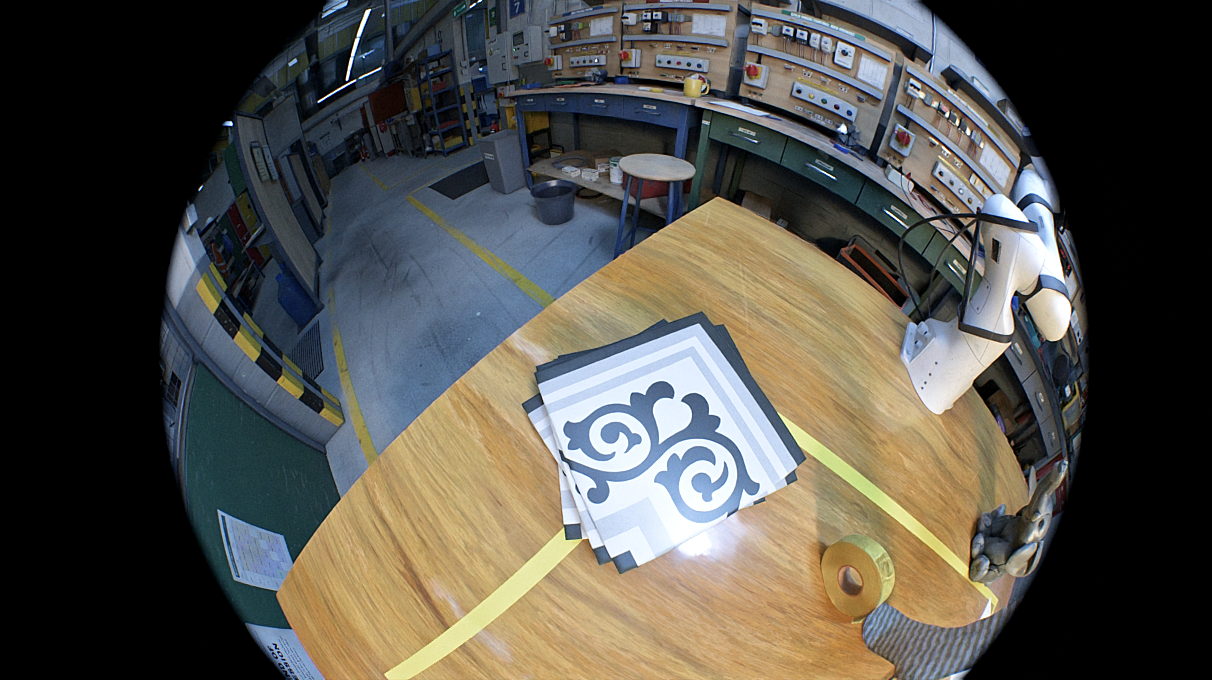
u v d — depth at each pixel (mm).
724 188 1692
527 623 189
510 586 210
